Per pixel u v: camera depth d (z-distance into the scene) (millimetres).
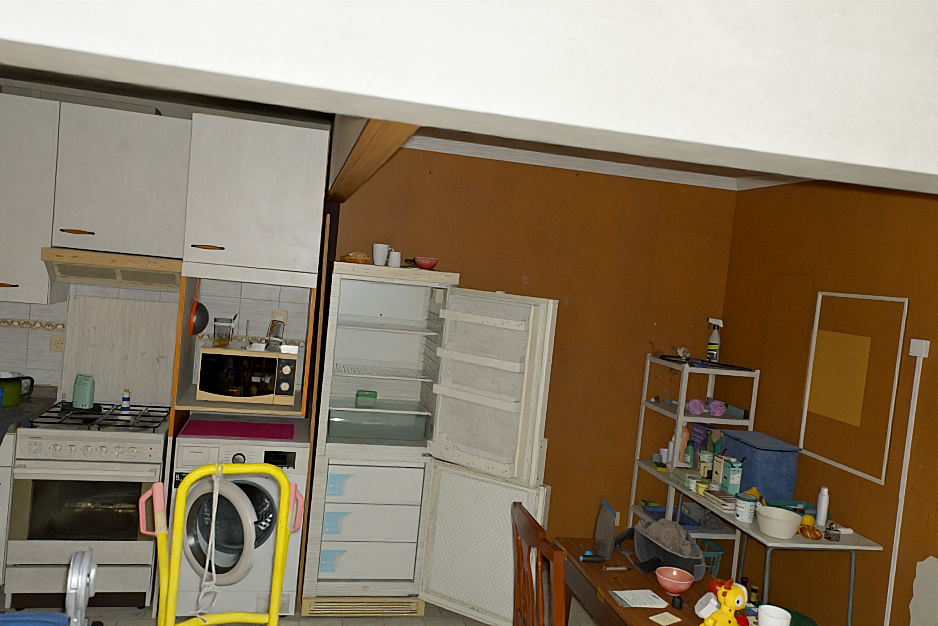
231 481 3532
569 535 4570
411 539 3761
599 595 2491
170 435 3494
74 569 1784
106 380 3917
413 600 3741
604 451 4575
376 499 3709
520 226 4360
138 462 3504
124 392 3734
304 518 3680
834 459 3636
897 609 3221
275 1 1217
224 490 3296
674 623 2292
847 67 1435
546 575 4463
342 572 3703
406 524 3750
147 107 3715
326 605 3736
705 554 4255
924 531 3119
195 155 3404
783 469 3740
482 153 4258
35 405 3707
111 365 3920
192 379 4041
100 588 3489
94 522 3582
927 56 1468
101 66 1267
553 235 4405
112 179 3574
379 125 1612
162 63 1196
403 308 4130
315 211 3530
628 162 4338
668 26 1357
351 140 2075
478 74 1293
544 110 1322
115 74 1319
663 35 1356
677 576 2558
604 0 1329
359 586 3711
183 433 3525
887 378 3364
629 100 1353
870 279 3510
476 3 1283
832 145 1442
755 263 4378
